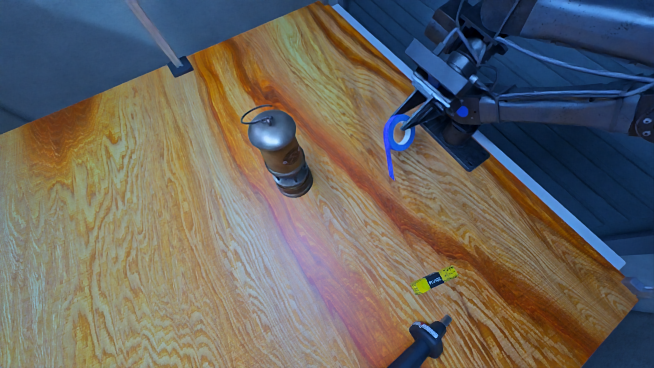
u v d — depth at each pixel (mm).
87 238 491
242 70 676
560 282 452
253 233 493
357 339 418
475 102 439
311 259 471
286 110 618
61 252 481
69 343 419
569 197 964
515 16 320
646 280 915
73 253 480
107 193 530
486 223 497
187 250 480
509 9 320
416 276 458
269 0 1611
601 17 261
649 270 889
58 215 511
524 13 311
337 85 651
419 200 518
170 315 435
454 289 448
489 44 365
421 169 548
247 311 436
